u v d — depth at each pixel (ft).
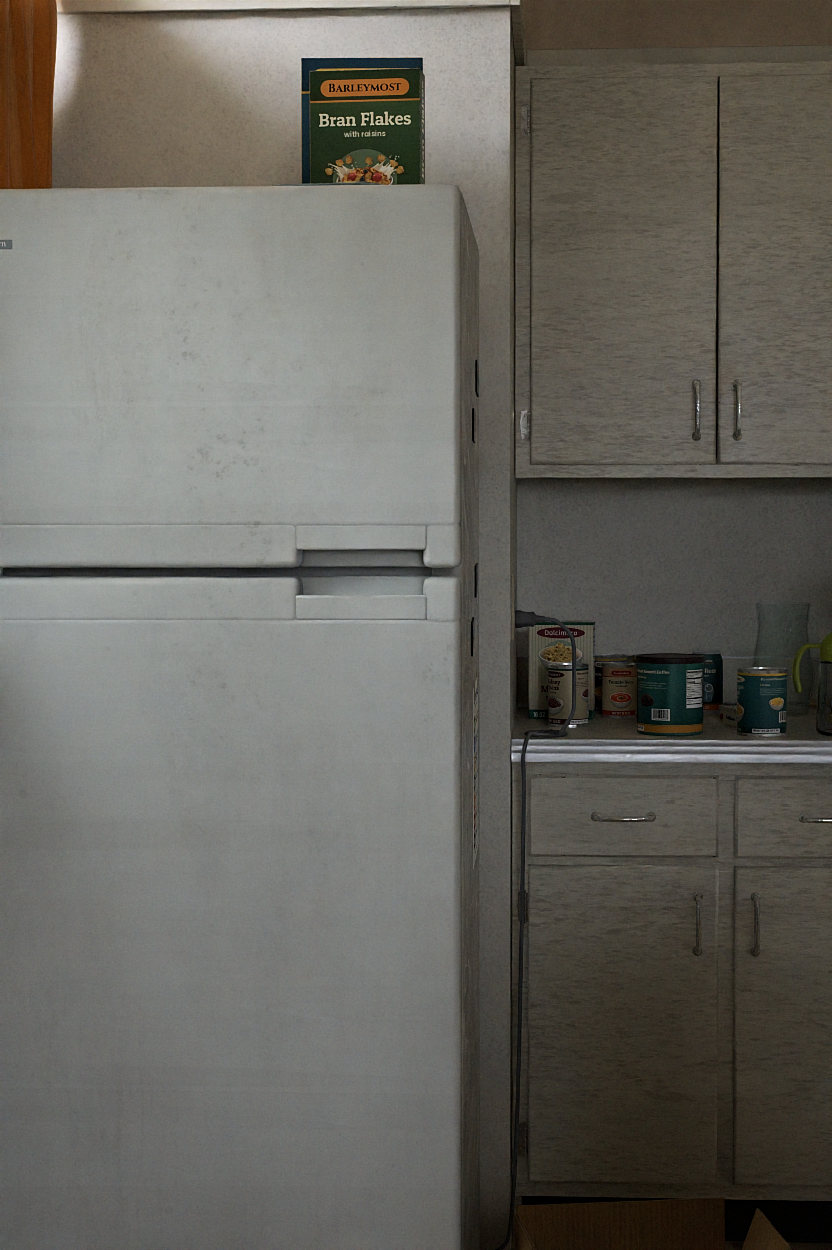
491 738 12.333
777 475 13.422
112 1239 9.877
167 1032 9.809
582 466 13.492
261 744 9.712
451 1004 9.722
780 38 14.273
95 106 12.277
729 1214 12.976
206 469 9.661
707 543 14.480
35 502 9.716
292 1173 9.809
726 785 12.594
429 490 9.605
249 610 9.683
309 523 9.649
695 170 13.312
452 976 9.715
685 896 12.603
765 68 13.293
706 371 13.374
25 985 9.838
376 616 9.650
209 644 9.702
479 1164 12.255
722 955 12.649
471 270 10.879
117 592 9.715
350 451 9.618
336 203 9.562
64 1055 9.845
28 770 9.784
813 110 13.250
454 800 9.674
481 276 12.196
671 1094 12.671
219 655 9.702
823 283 13.302
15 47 11.218
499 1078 12.436
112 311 9.649
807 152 13.265
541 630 13.680
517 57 13.452
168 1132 9.834
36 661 9.755
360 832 9.705
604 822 12.609
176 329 9.636
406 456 9.604
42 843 9.798
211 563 9.687
